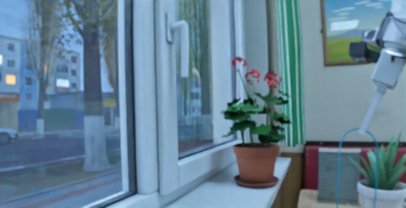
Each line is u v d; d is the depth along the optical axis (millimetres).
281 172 894
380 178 654
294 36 1062
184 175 625
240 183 729
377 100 460
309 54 1470
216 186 741
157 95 548
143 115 520
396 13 413
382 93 449
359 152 855
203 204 593
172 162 573
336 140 1416
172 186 572
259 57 1211
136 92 527
